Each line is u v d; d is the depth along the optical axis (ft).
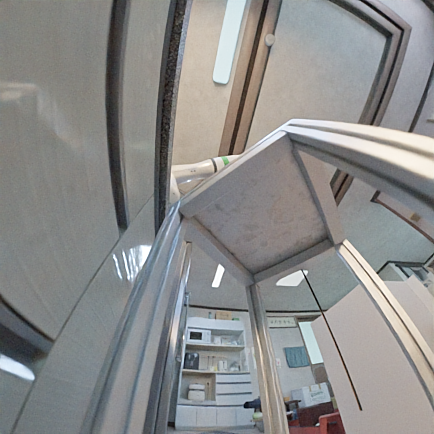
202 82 4.536
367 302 2.228
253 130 5.476
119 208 0.835
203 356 8.654
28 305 0.282
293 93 4.769
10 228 0.240
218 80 4.380
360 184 6.338
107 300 0.719
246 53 4.036
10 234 0.241
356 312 2.365
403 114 4.574
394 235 8.108
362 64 3.996
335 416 2.277
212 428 5.042
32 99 0.229
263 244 1.517
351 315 2.440
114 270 0.777
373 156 0.346
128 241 0.922
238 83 4.517
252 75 4.379
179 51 0.897
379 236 8.099
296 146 0.884
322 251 1.426
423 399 0.845
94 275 0.605
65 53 0.259
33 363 0.289
